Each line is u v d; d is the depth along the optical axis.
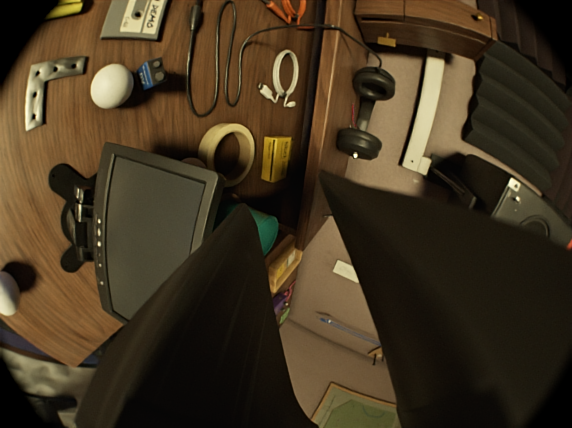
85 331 0.114
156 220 0.103
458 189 0.236
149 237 0.105
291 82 0.330
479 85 0.167
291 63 0.297
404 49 0.236
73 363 0.079
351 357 0.911
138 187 0.098
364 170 0.447
